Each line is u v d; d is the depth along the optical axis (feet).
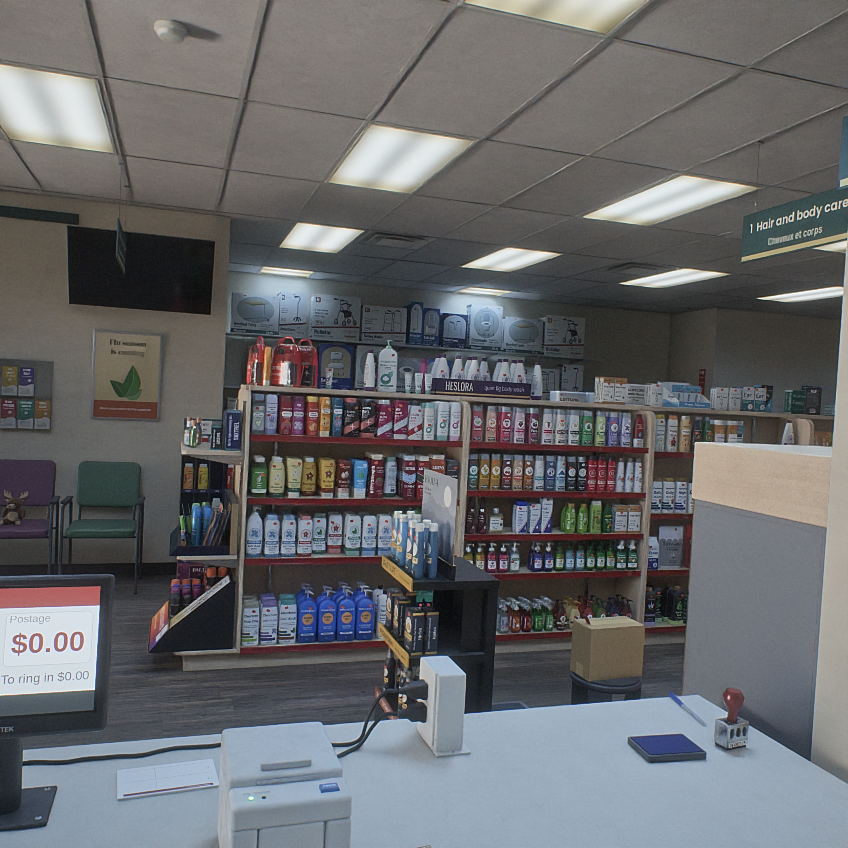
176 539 13.730
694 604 5.598
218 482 19.801
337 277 29.571
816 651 4.534
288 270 28.375
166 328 19.606
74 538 19.184
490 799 3.726
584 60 9.817
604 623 10.206
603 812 3.660
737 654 5.158
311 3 8.772
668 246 20.848
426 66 10.287
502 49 9.673
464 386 14.990
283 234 21.820
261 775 2.907
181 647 13.118
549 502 15.184
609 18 8.728
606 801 3.764
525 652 15.212
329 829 2.810
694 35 9.054
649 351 34.954
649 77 10.263
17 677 3.181
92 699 3.250
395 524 9.866
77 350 18.999
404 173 15.229
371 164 14.746
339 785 2.898
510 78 10.529
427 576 9.049
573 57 9.789
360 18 9.063
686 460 17.146
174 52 10.261
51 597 3.277
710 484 5.483
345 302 29.386
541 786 3.878
